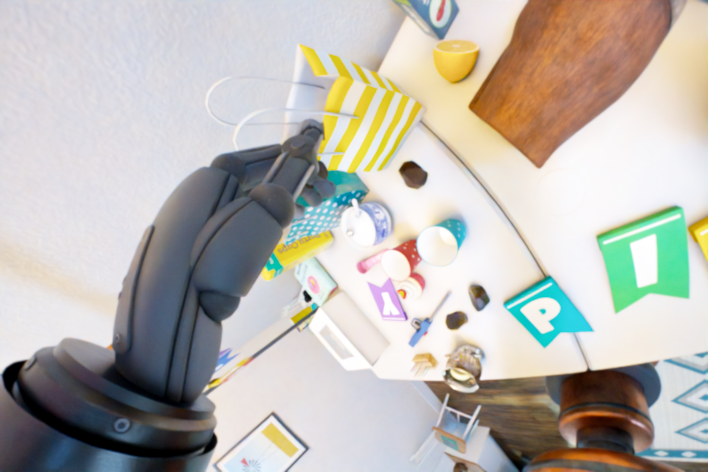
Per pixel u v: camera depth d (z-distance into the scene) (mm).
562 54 70
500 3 106
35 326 127
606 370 309
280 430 1311
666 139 85
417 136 279
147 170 163
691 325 123
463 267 364
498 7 110
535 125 117
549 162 185
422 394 2090
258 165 62
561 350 296
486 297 350
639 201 132
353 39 186
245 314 923
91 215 137
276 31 131
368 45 205
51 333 155
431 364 566
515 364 390
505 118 127
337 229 557
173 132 155
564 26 57
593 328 237
